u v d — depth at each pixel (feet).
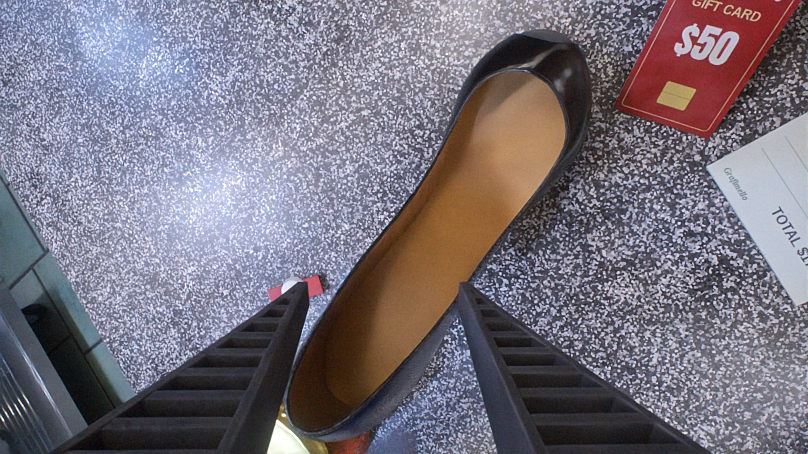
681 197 0.809
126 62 1.122
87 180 1.191
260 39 1.014
